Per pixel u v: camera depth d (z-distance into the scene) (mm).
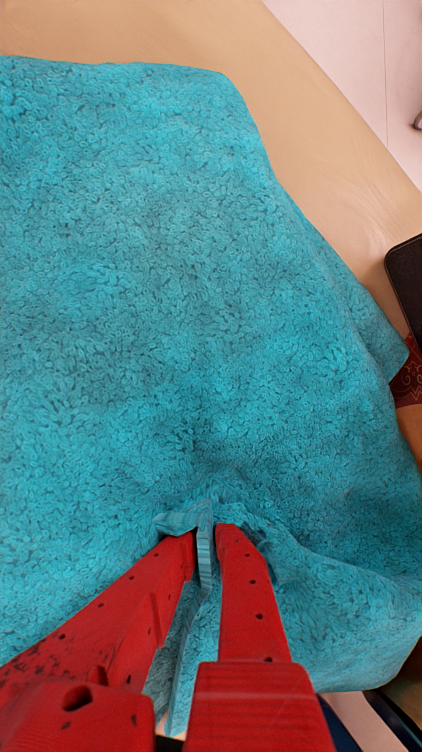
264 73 141
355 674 113
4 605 85
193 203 98
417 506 122
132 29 120
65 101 91
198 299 100
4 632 87
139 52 121
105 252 95
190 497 108
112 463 94
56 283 94
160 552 93
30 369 89
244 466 109
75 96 91
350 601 92
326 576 94
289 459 108
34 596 88
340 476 112
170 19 126
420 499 123
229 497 112
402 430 141
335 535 119
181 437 102
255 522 105
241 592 75
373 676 120
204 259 99
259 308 102
